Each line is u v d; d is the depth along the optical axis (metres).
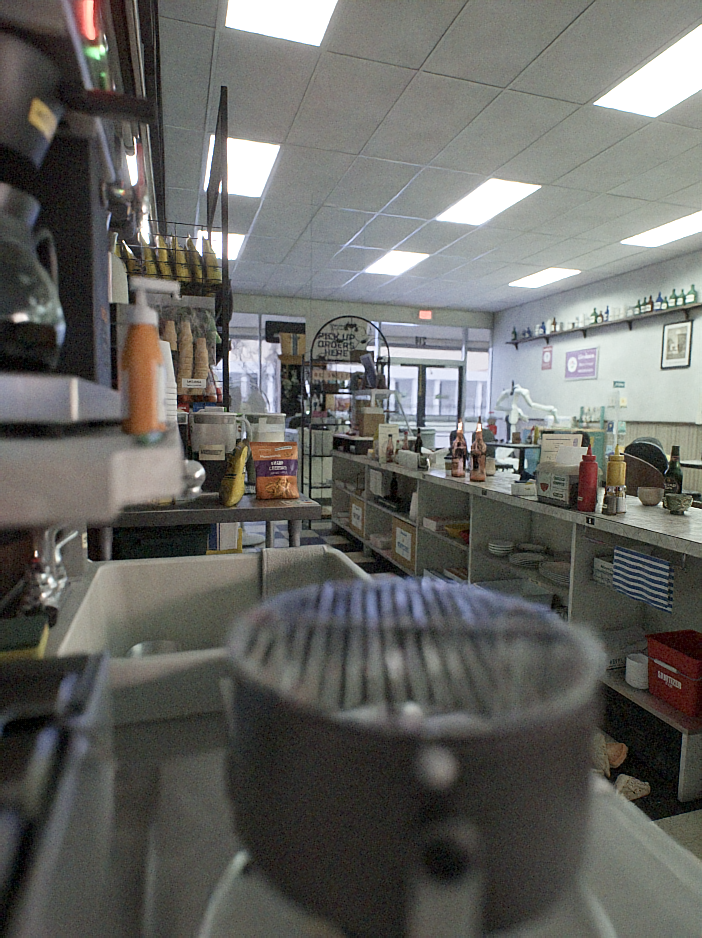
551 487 2.137
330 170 4.965
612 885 0.334
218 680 0.709
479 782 0.199
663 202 5.584
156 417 0.607
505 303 10.741
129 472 0.366
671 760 1.705
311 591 0.339
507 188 5.304
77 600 0.896
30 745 0.242
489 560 2.609
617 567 1.830
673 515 1.938
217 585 1.180
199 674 0.701
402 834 0.200
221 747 0.735
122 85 1.557
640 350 8.054
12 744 0.243
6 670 0.359
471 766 0.198
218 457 1.851
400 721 0.198
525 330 10.685
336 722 0.201
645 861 0.352
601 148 4.484
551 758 0.210
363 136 4.347
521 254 7.463
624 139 4.321
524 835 0.208
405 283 9.230
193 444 1.921
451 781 0.198
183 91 3.773
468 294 9.992
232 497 1.622
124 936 0.315
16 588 0.901
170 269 2.258
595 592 2.078
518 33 3.149
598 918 0.301
